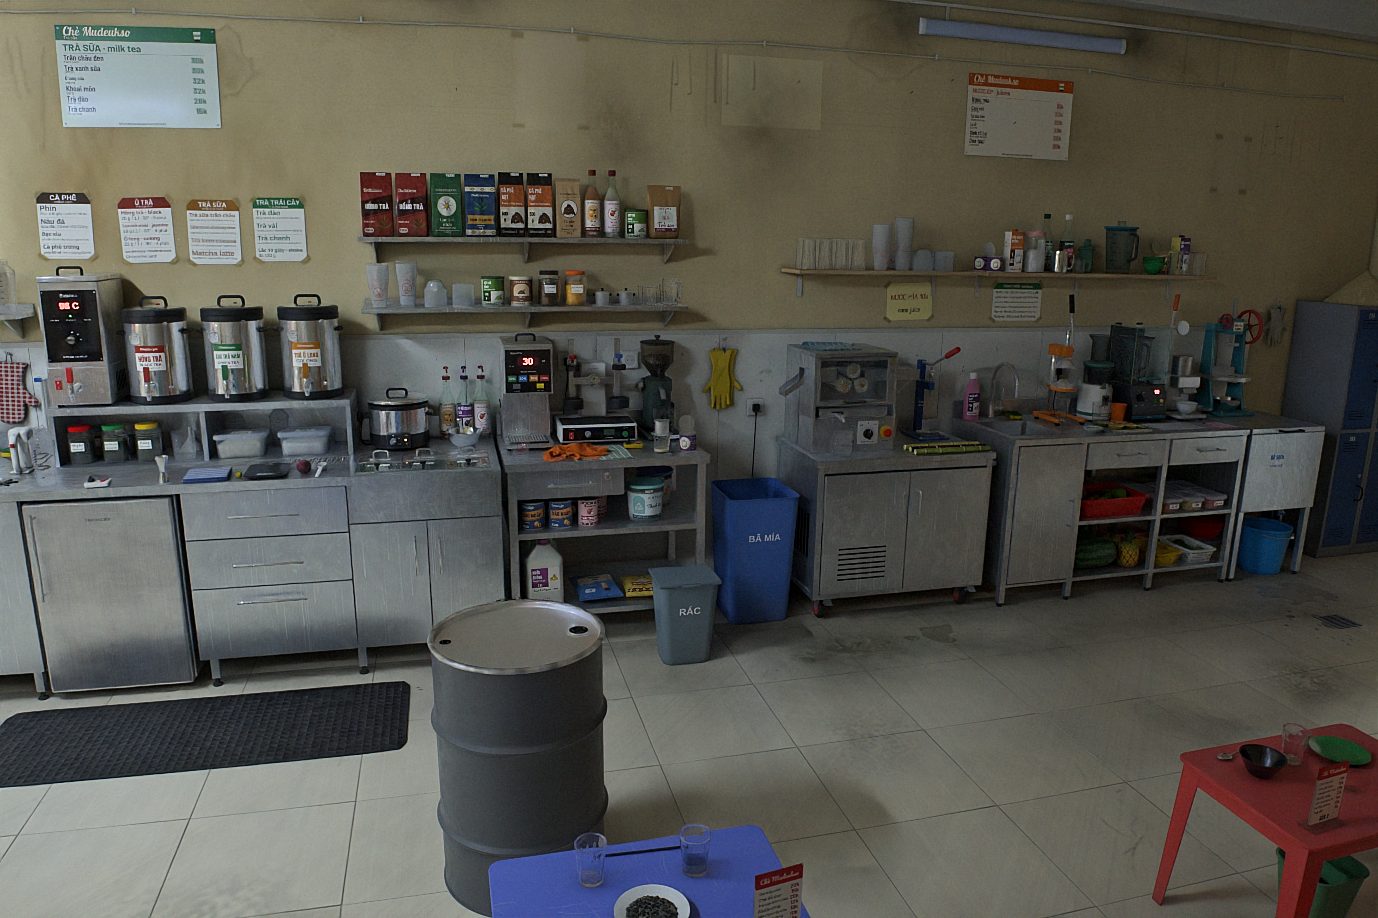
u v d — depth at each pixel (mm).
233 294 3987
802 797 3034
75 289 3548
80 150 3709
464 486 3735
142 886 2521
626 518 4173
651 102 4256
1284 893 2116
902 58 4507
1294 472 4946
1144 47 4825
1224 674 3915
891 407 4441
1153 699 3700
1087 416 4942
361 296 4125
